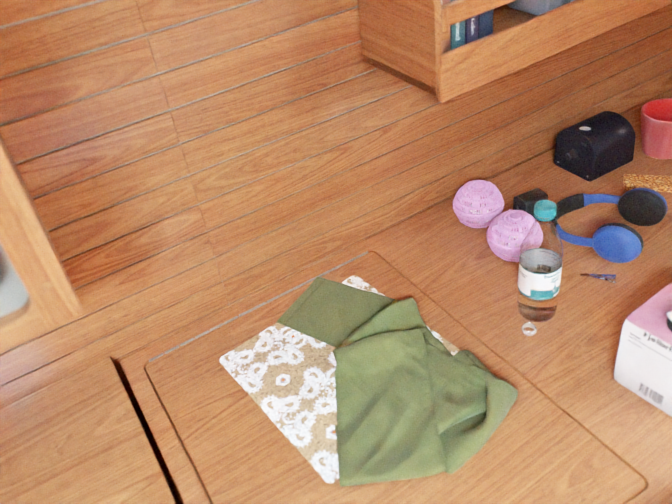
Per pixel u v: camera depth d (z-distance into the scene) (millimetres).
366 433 943
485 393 954
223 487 915
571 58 1392
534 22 983
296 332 1131
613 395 952
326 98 1113
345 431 950
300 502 881
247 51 997
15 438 1010
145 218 1040
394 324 1093
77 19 854
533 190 1276
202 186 1067
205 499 904
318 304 1177
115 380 1076
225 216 1119
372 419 960
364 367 1027
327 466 914
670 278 1123
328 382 1033
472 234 1289
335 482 897
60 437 999
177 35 930
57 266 649
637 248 1124
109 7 867
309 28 1034
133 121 956
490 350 1047
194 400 1046
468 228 1306
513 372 1006
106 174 972
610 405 939
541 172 1428
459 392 968
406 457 894
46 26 839
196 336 1158
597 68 1452
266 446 958
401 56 1005
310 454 933
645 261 1164
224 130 1039
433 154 1312
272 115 1073
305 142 1133
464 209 1260
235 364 1091
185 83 969
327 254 1289
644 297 1096
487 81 990
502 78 1312
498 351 1043
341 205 1247
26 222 612
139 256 1067
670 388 889
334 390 1019
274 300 1211
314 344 1103
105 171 975
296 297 1209
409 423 938
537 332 1064
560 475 865
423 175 1326
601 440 898
